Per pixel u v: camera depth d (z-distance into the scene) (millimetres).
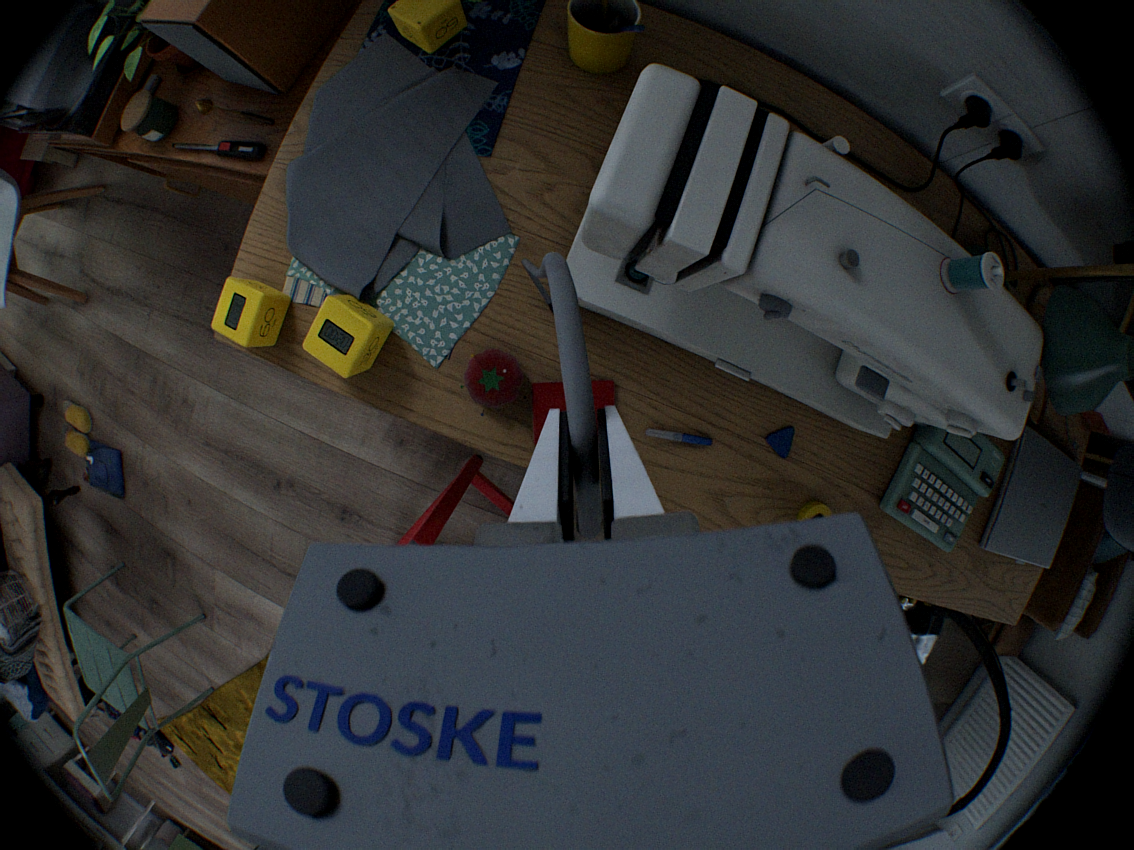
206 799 1707
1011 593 581
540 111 499
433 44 466
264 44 449
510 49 484
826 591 51
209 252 1258
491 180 513
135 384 1328
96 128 501
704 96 232
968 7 205
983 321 244
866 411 453
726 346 448
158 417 1342
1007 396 251
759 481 556
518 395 548
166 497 1386
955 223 488
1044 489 523
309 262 513
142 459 1369
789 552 56
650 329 471
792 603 50
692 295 442
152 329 1297
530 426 552
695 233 241
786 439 543
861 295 246
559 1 472
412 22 418
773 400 541
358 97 494
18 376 1344
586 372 109
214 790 1675
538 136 504
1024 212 445
